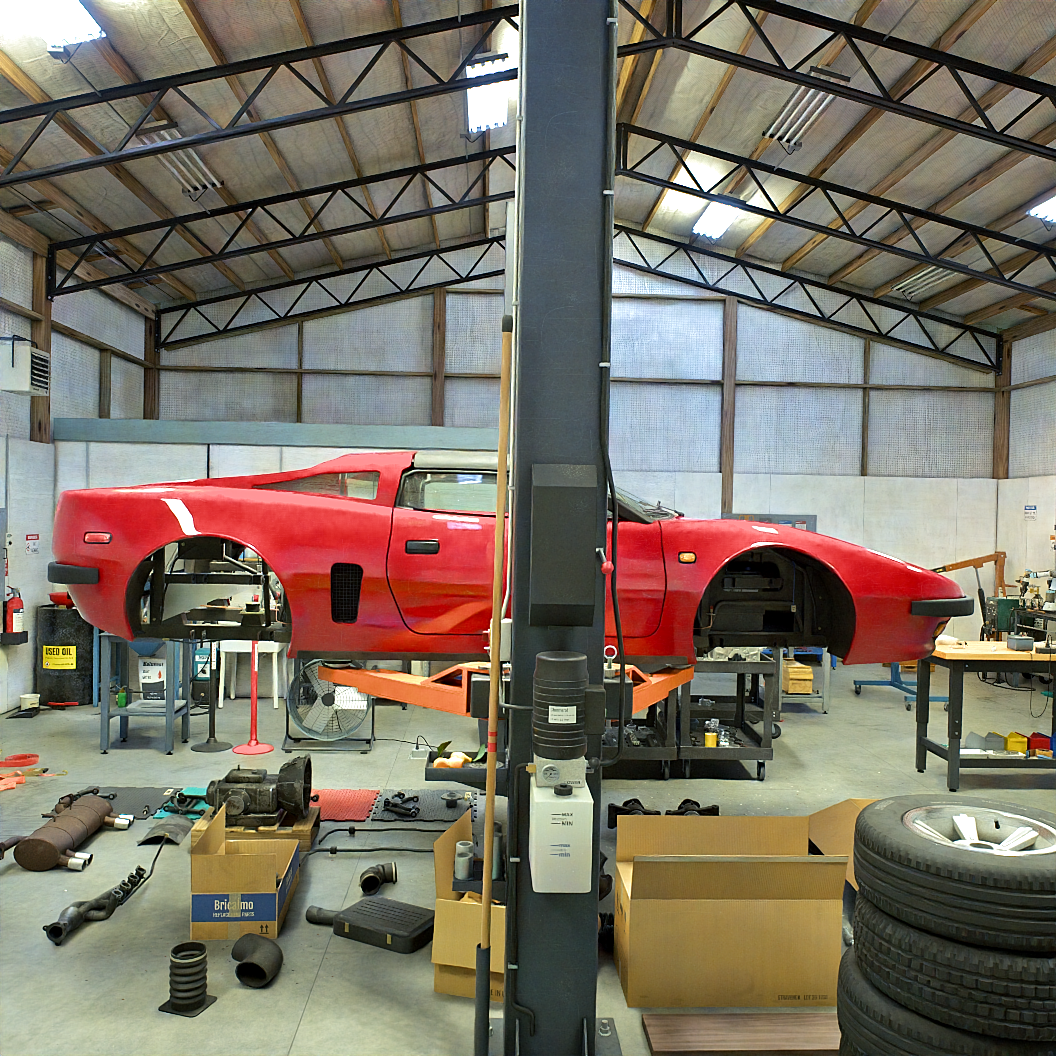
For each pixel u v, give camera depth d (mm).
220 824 4496
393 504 4032
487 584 3862
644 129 8995
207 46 6079
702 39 7437
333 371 11787
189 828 5334
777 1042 3218
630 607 3900
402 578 3845
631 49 6479
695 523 4010
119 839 5153
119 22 5830
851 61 7201
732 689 10040
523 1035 3089
